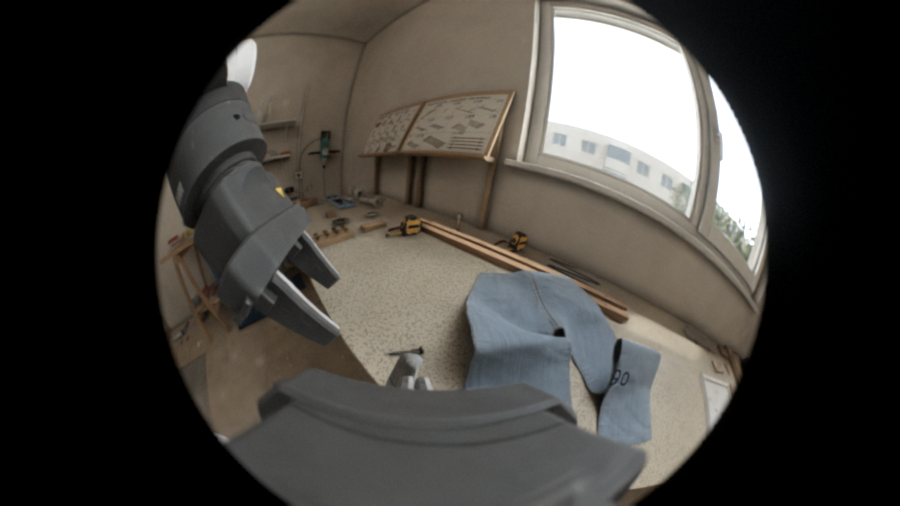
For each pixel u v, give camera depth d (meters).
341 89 0.921
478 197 0.698
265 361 0.470
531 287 0.373
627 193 0.414
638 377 0.132
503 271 0.443
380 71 0.740
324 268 0.134
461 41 0.411
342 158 1.379
